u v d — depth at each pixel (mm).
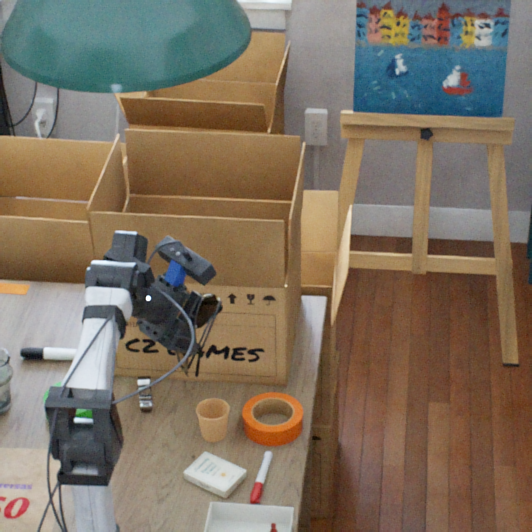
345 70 4157
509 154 4257
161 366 2652
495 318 4075
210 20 1838
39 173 3344
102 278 2012
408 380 3839
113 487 2418
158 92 4144
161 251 2183
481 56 3540
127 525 2339
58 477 1930
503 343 3861
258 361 2618
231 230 2445
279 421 2559
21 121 4288
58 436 1900
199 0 1838
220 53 1841
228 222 2435
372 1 3519
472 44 3531
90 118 4353
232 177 2746
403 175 4342
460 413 3715
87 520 1981
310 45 4123
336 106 4230
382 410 3731
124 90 1789
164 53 1794
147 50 1788
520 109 4165
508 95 4143
